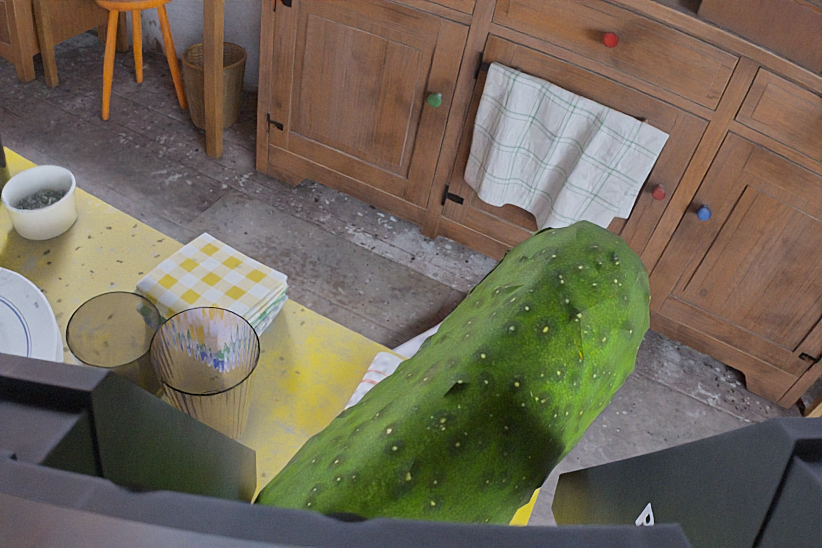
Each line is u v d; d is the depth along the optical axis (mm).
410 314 1595
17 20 1944
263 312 573
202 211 1748
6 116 1946
